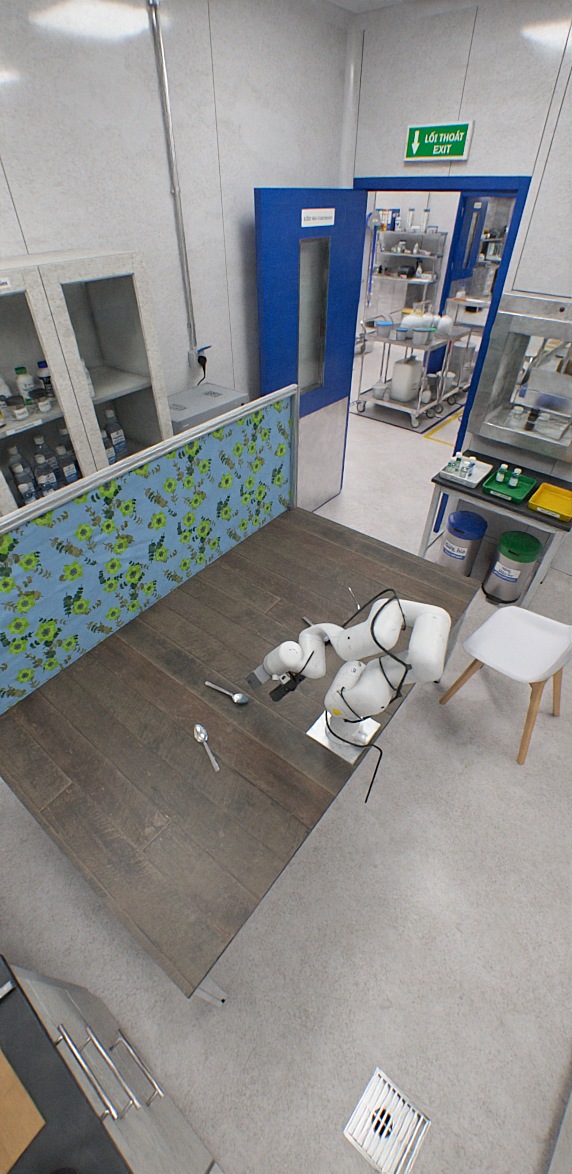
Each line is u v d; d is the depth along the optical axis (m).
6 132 1.389
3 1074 0.763
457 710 2.364
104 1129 0.721
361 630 1.098
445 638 1.042
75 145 1.545
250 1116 1.297
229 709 1.550
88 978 1.550
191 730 1.492
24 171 1.473
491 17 1.831
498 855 1.839
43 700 1.578
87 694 1.597
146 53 1.568
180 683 1.631
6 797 2.037
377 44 2.126
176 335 2.235
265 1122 1.287
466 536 2.863
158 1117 1.066
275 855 1.207
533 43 1.797
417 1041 1.419
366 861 1.837
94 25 1.420
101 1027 1.220
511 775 2.094
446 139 2.140
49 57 1.377
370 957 1.594
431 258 7.744
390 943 1.624
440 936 1.636
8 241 1.534
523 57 1.839
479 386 2.575
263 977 1.555
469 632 2.768
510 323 2.297
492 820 1.945
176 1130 1.101
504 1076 1.349
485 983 1.527
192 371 2.412
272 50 1.906
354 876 1.796
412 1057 1.390
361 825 1.945
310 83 2.122
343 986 1.533
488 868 1.803
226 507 2.049
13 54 1.311
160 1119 1.067
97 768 1.393
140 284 1.545
